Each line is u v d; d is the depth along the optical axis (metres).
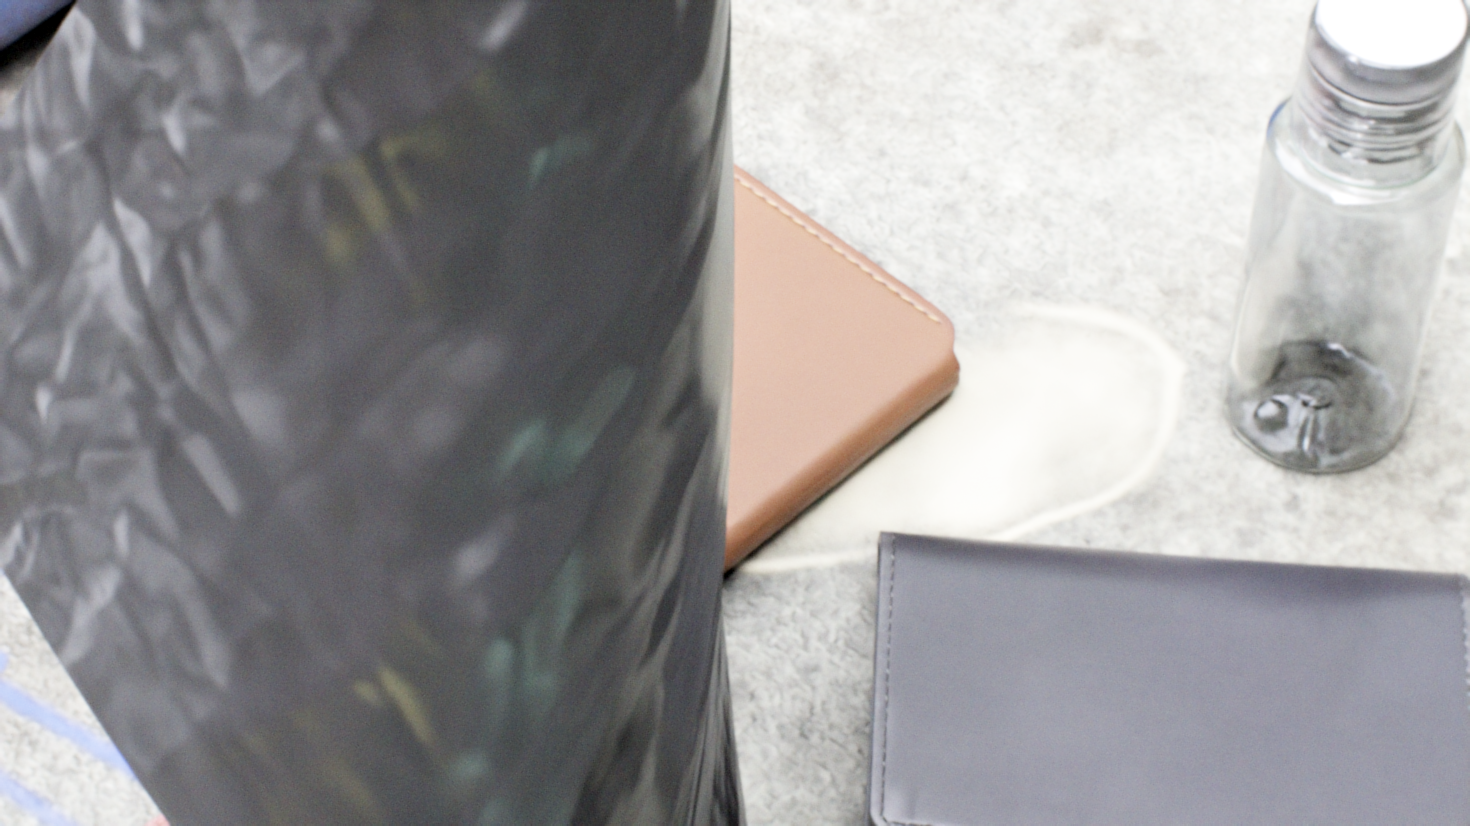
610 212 0.486
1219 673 0.698
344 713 0.513
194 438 0.511
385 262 0.488
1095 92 0.811
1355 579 0.713
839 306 0.758
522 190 0.481
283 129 0.488
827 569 0.731
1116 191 0.793
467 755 0.514
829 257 0.766
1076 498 0.743
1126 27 0.823
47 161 0.513
